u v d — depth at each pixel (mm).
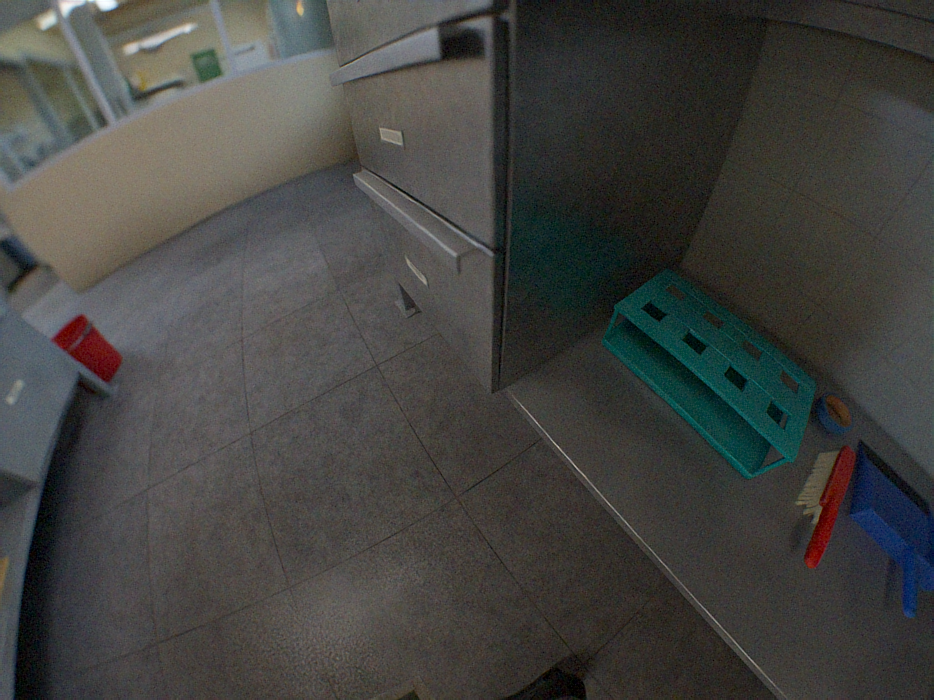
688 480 356
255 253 1245
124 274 1380
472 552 459
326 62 1618
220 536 443
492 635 356
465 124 207
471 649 340
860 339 358
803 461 331
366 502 524
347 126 2073
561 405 465
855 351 374
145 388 707
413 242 460
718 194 549
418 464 580
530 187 243
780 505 296
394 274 695
